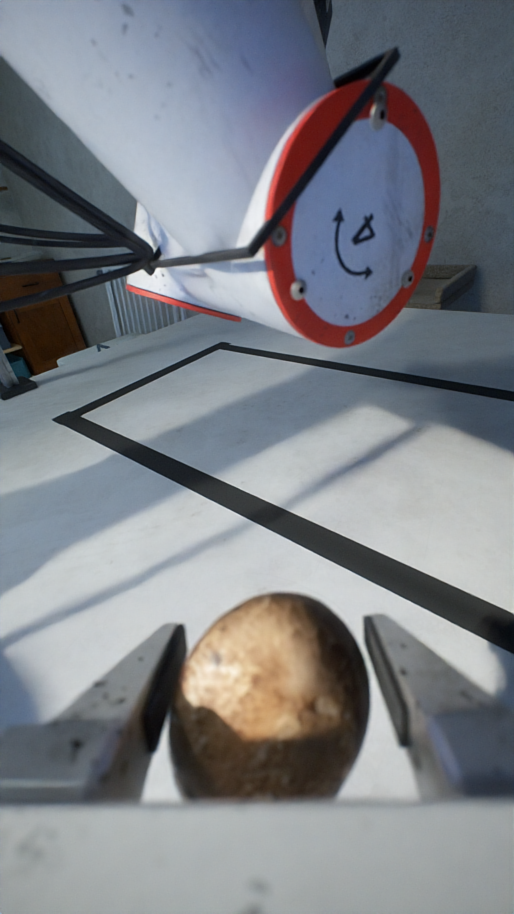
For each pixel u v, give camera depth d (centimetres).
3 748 5.8
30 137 214.1
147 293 21.9
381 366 56.3
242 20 9.2
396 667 7.3
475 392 46.5
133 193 12.9
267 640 7.5
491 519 29.4
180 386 58.4
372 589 25.5
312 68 10.8
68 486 39.4
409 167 12.7
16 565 30.9
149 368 66.7
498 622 22.7
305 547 29.1
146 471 40.1
